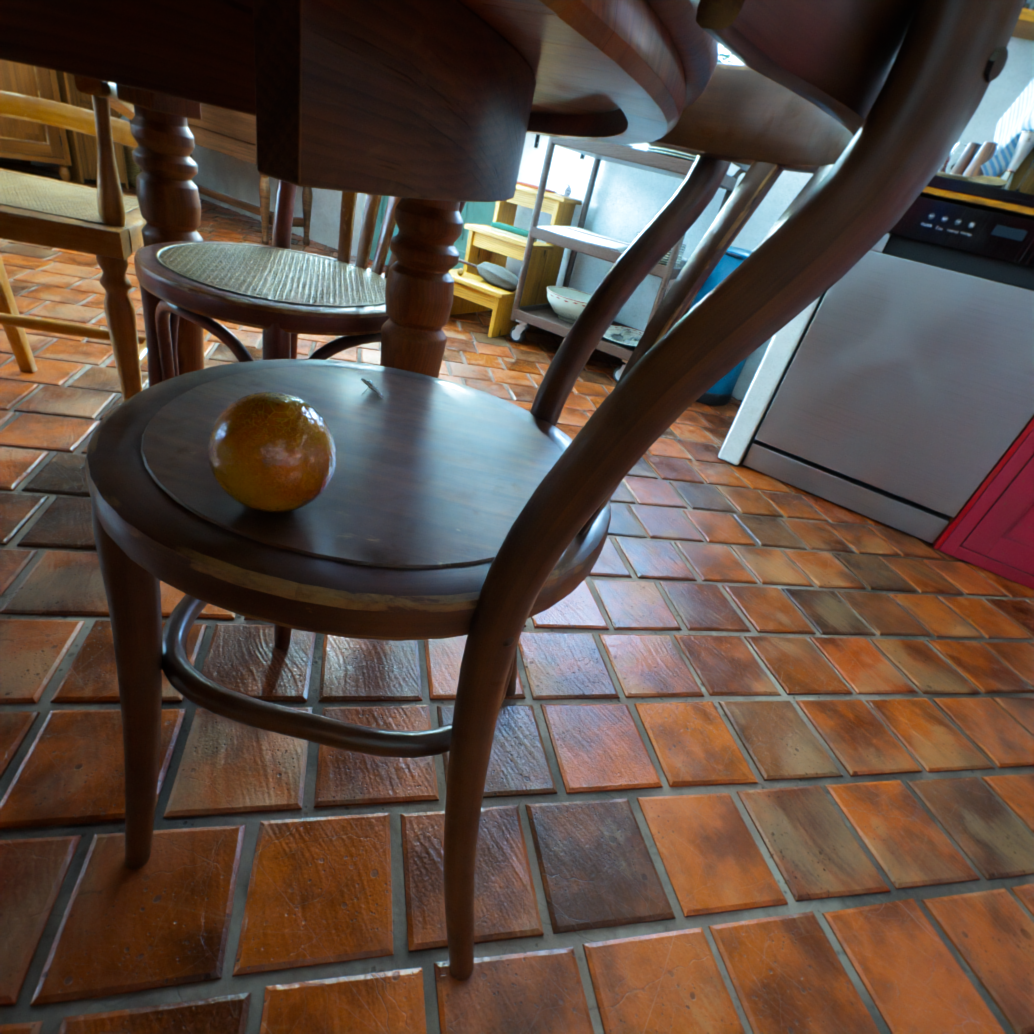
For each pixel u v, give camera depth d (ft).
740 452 6.206
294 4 0.568
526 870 2.215
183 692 1.531
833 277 0.697
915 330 5.051
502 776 2.532
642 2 0.543
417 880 2.103
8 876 1.861
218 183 12.863
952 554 5.523
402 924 1.992
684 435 6.782
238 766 2.319
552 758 2.687
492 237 8.585
